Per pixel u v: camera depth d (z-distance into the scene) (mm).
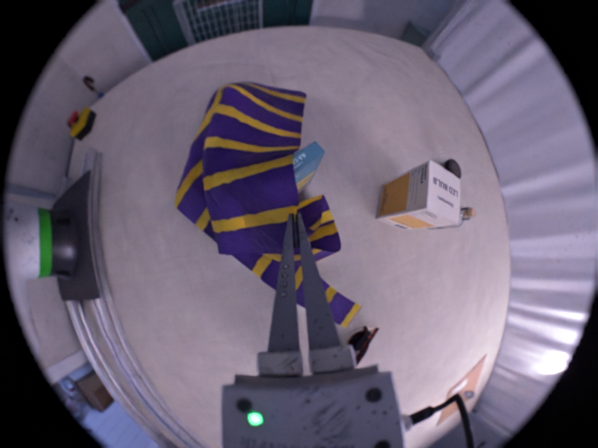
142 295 209
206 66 261
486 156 337
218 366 213
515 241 298
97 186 204
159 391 181
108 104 221
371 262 258
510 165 280
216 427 186
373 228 264
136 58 379
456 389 253
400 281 261
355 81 293
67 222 137
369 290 254
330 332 75
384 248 263
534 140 162
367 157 275
